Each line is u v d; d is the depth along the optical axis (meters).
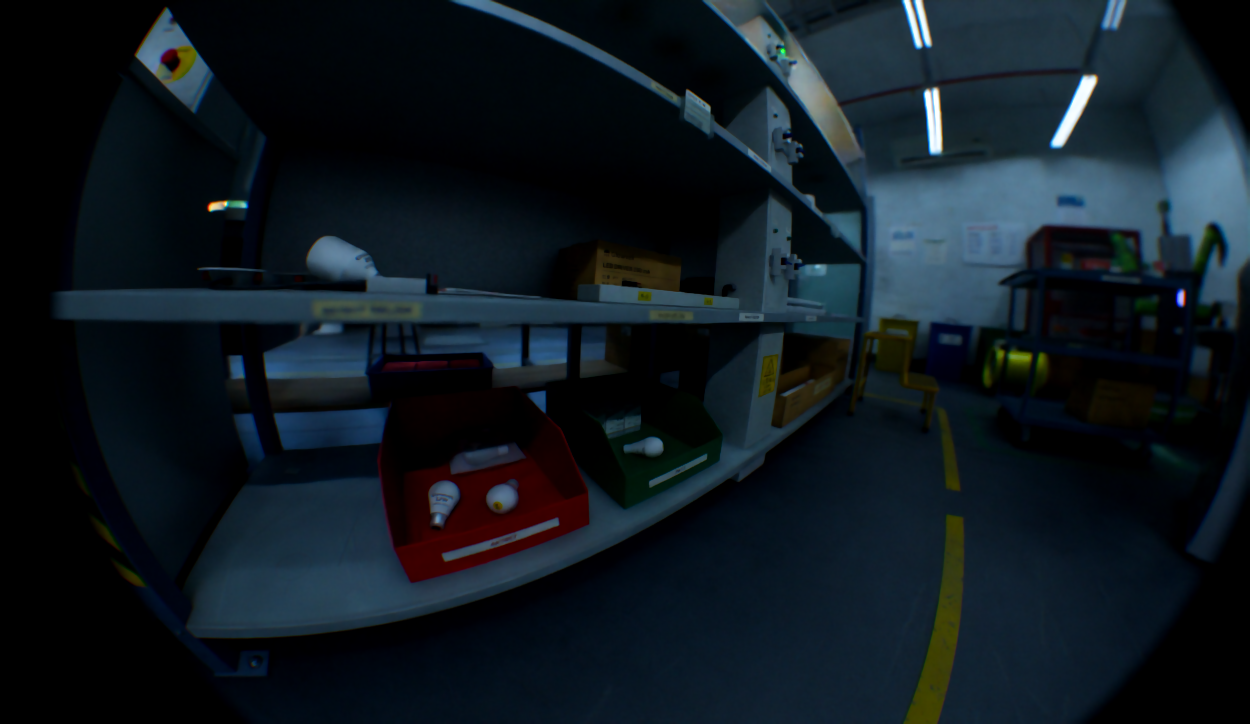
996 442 0.830
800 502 0.661
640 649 0.270
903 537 0.468
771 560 0.465
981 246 2.038
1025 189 1.622
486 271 0.713
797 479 0.775
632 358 1.334
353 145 0.411
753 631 0.300
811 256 1.570
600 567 0.439
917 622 0.242
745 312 0.599
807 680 0.195
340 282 0.256
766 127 0.699
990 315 2.010
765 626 0.308
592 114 0.436
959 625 0.200
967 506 0.511
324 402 0.538
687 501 0.538
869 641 0.237
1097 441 0.553
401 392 0.710
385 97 0.298
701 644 0.281
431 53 0.238
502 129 0.466
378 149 0.456
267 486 0.245
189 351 0.168
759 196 0.729
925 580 0.328
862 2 0.947
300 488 0.289
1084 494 0.336
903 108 2.261
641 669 0.234
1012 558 0.285
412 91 0.305
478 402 0.640
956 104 1.873
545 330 4.095
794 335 1.632
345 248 0.317
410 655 0.163
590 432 0.571
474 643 0.225
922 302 2.527
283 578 0.122
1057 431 0.772
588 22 0.490
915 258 2.565
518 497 0.439
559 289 0.784
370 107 0.310
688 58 0.622
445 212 0.618
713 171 0.650
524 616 0.300
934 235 2.397
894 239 2.719
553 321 0.319
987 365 1.646
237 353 0.345
